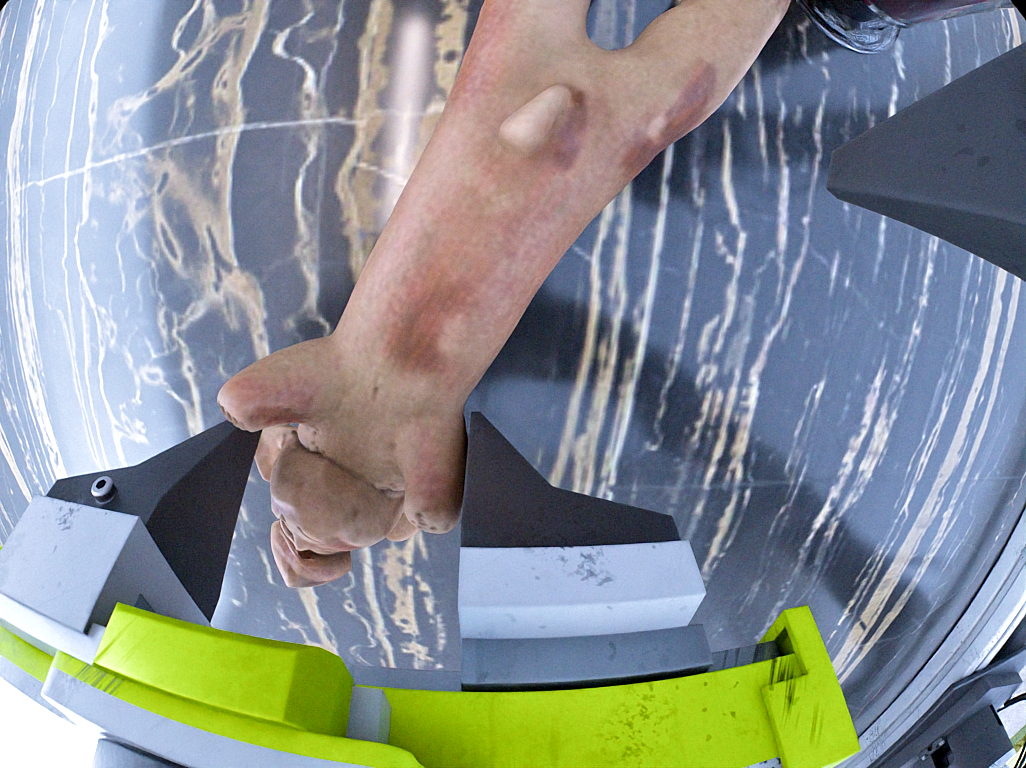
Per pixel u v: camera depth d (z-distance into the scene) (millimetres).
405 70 123
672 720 60
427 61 122
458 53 121
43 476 195
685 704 62
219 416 170
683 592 68
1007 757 130
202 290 151
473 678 66
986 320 139
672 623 72
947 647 219
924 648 228
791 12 106
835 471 169
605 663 68
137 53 113
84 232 141
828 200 131
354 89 125
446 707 62
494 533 81
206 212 140
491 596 68
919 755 203
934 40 97
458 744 57
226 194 138
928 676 228
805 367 154
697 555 186
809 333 149
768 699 59
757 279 143
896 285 139
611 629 72
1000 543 190
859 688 240
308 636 218
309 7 113
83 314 155
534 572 72
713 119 125
